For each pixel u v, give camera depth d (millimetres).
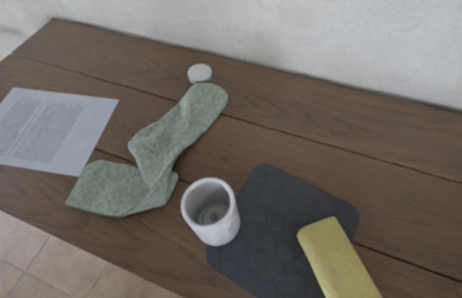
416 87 504
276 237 391
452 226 392
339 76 548
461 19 388
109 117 528
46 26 701
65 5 684
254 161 463
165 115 512
